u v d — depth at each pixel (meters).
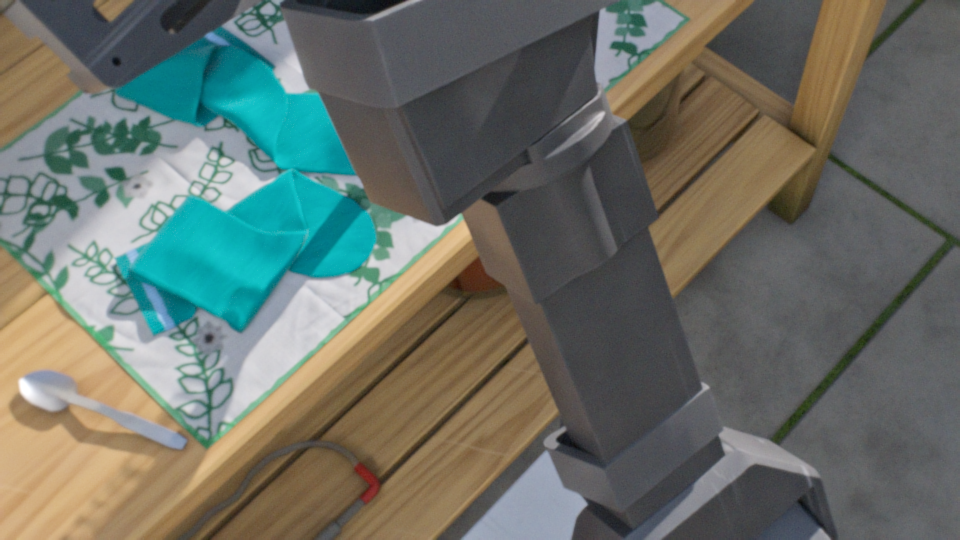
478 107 0.310
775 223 1.924
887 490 1.701
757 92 1.805
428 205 0.313
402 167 0.310
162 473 0.821
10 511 0.808
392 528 1.458
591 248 0.353
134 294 0.885
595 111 0.335
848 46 1.567
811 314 1.842
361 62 0.292
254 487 1.487
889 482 1.707
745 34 2.122
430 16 0.293
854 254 1.894
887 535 1.669
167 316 0.875
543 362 0.384
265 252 0.897
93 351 0.867
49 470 0.823
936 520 1.679
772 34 2.121
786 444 1.737
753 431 1.748
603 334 0.372
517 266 0.346
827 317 1.839
